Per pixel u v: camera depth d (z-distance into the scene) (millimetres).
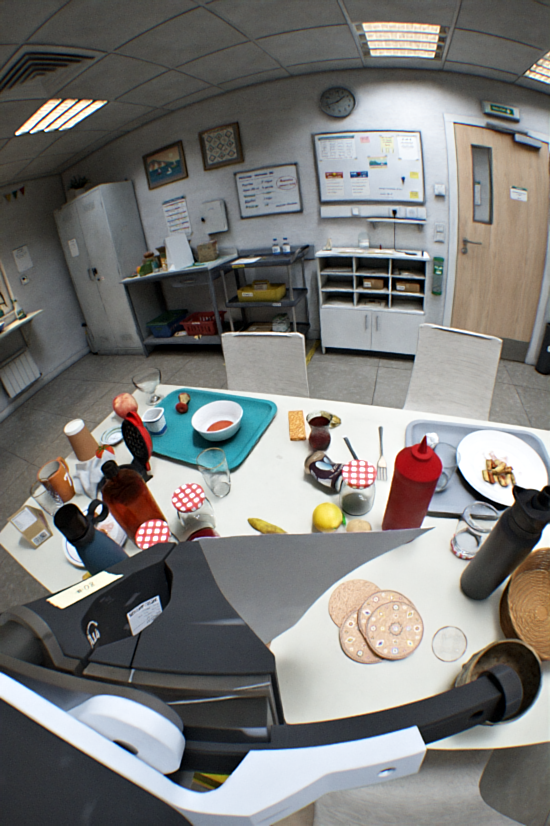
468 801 226
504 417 1829
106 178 2588
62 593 78
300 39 939
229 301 2692
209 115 1933
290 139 1941
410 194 1923
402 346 2464
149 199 2660
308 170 2087
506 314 2181
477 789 253
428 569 498
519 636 307
